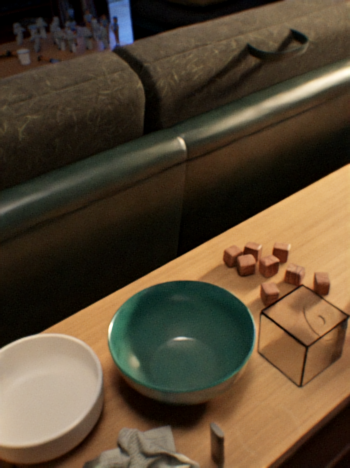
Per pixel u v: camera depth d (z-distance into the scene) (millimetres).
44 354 655
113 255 841
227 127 842
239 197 991
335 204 939
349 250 831
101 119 753
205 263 824
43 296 791
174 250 959
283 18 946
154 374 641
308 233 873
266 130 908
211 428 518
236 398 617
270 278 787
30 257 717
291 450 573
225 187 934
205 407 609
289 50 868
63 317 862
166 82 797
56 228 716
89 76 747
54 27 2662
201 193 896
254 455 558
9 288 729
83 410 604
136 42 836
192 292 684
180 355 663
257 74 926
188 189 865
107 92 744
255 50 867
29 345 642
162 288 679
